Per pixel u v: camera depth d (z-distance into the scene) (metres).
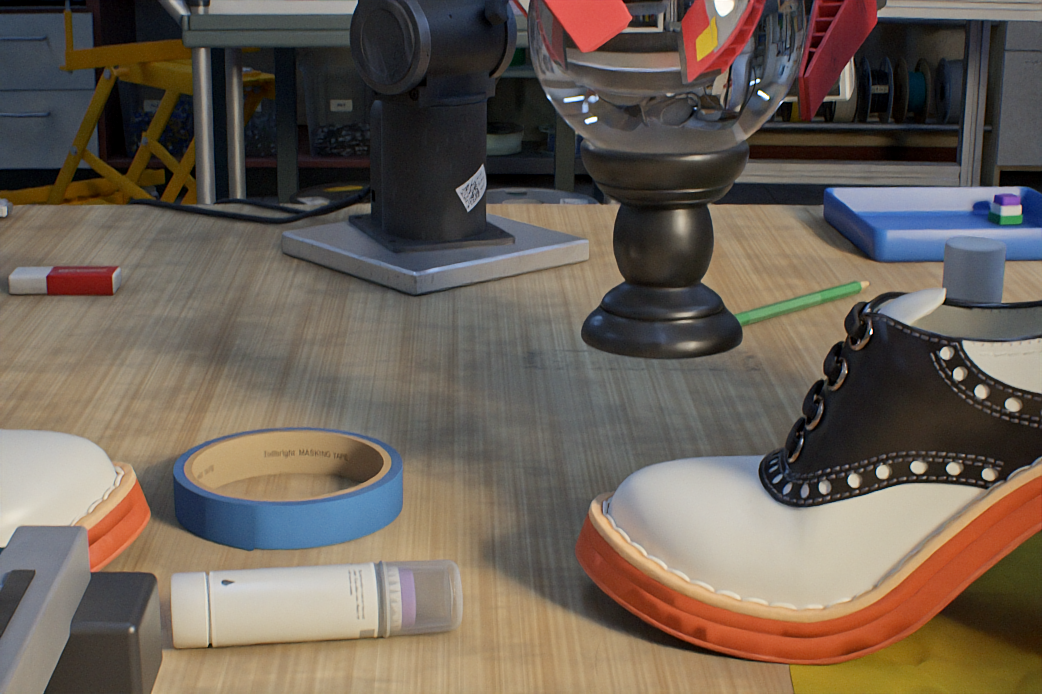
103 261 1.110
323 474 0.759
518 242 1.106
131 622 0.476
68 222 1.214
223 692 0.570
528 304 1.023
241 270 1.091
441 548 0.685
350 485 0.747
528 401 0.856
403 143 1.078
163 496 0.732
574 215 1.247
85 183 4.483
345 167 4.927
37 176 4.898
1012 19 3.040
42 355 0.918
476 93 1.092
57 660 0.458
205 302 1.020
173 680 0.577
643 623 0.623
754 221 1.236
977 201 1.254
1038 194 1.235
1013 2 3.032
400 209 1.091
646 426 0.823
